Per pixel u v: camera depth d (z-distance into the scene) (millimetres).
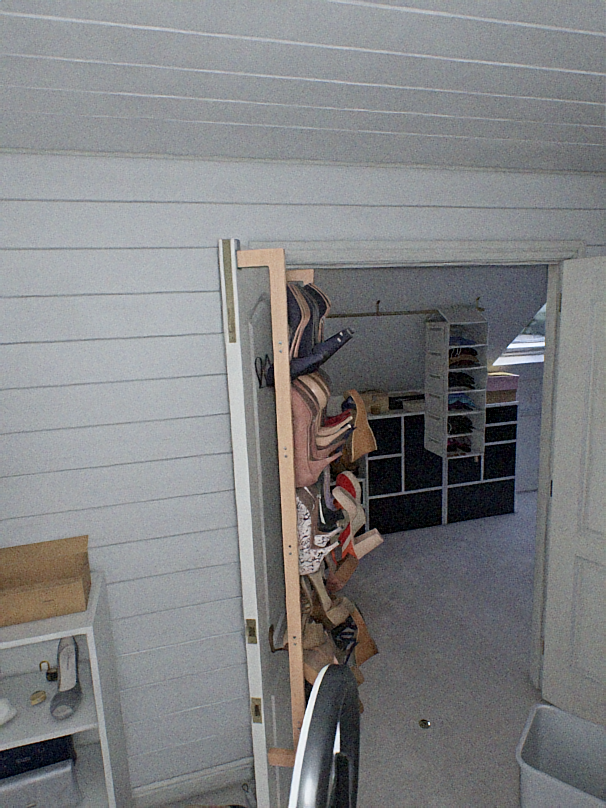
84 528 1693
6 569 1537
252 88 1144
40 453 1617
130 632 1794
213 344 1708
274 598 1492
